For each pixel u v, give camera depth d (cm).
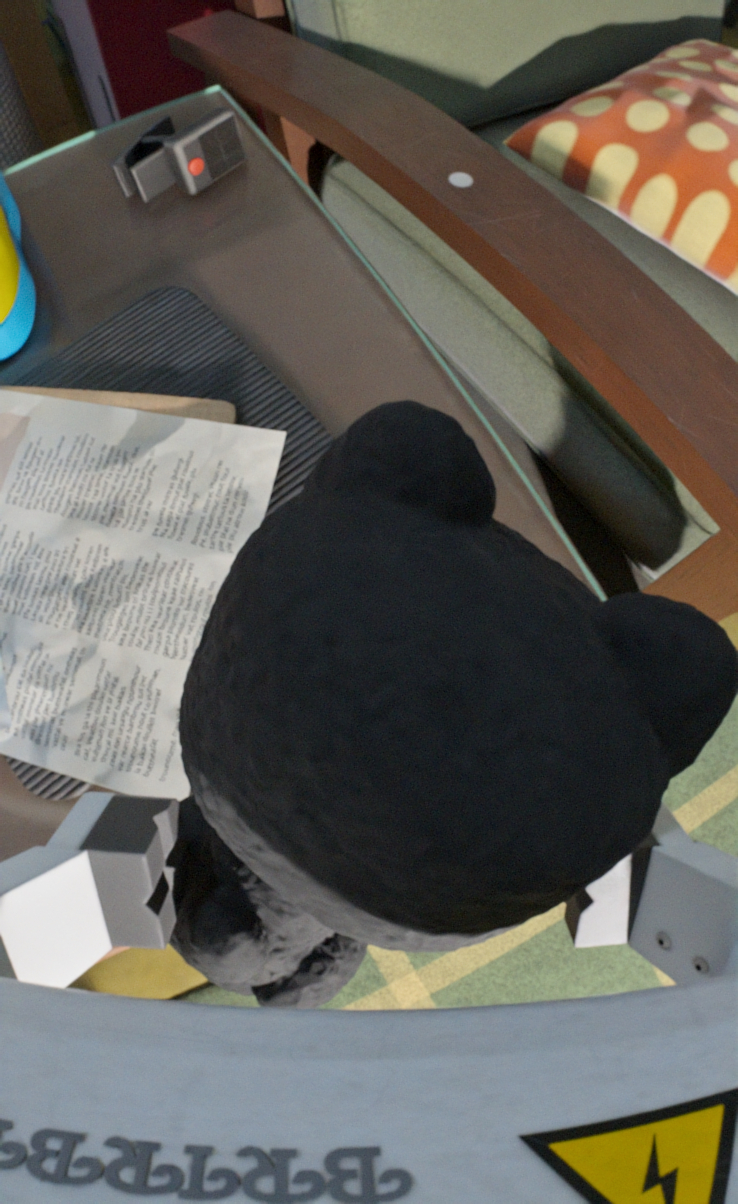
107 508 24.8
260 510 24.8
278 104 39.9
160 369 27.1
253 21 44.4
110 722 22.6
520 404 52.0
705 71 45.3
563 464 51.8
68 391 26.3
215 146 28.9
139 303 28.1
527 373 48.8
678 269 49.6
